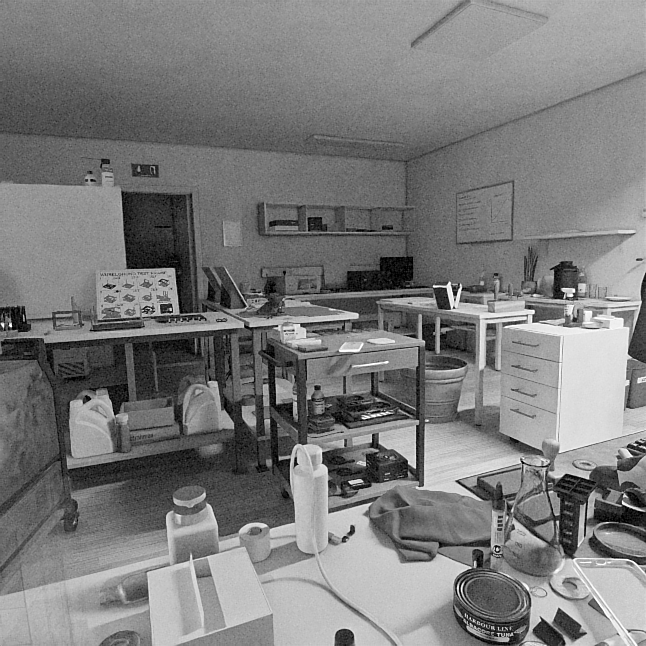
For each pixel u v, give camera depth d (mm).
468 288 5329
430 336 5777
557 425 2458
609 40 3015
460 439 2925
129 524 2041
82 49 2973
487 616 484
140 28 2735
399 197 6653
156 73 3391
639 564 593
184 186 5463
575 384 2477
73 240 2632
